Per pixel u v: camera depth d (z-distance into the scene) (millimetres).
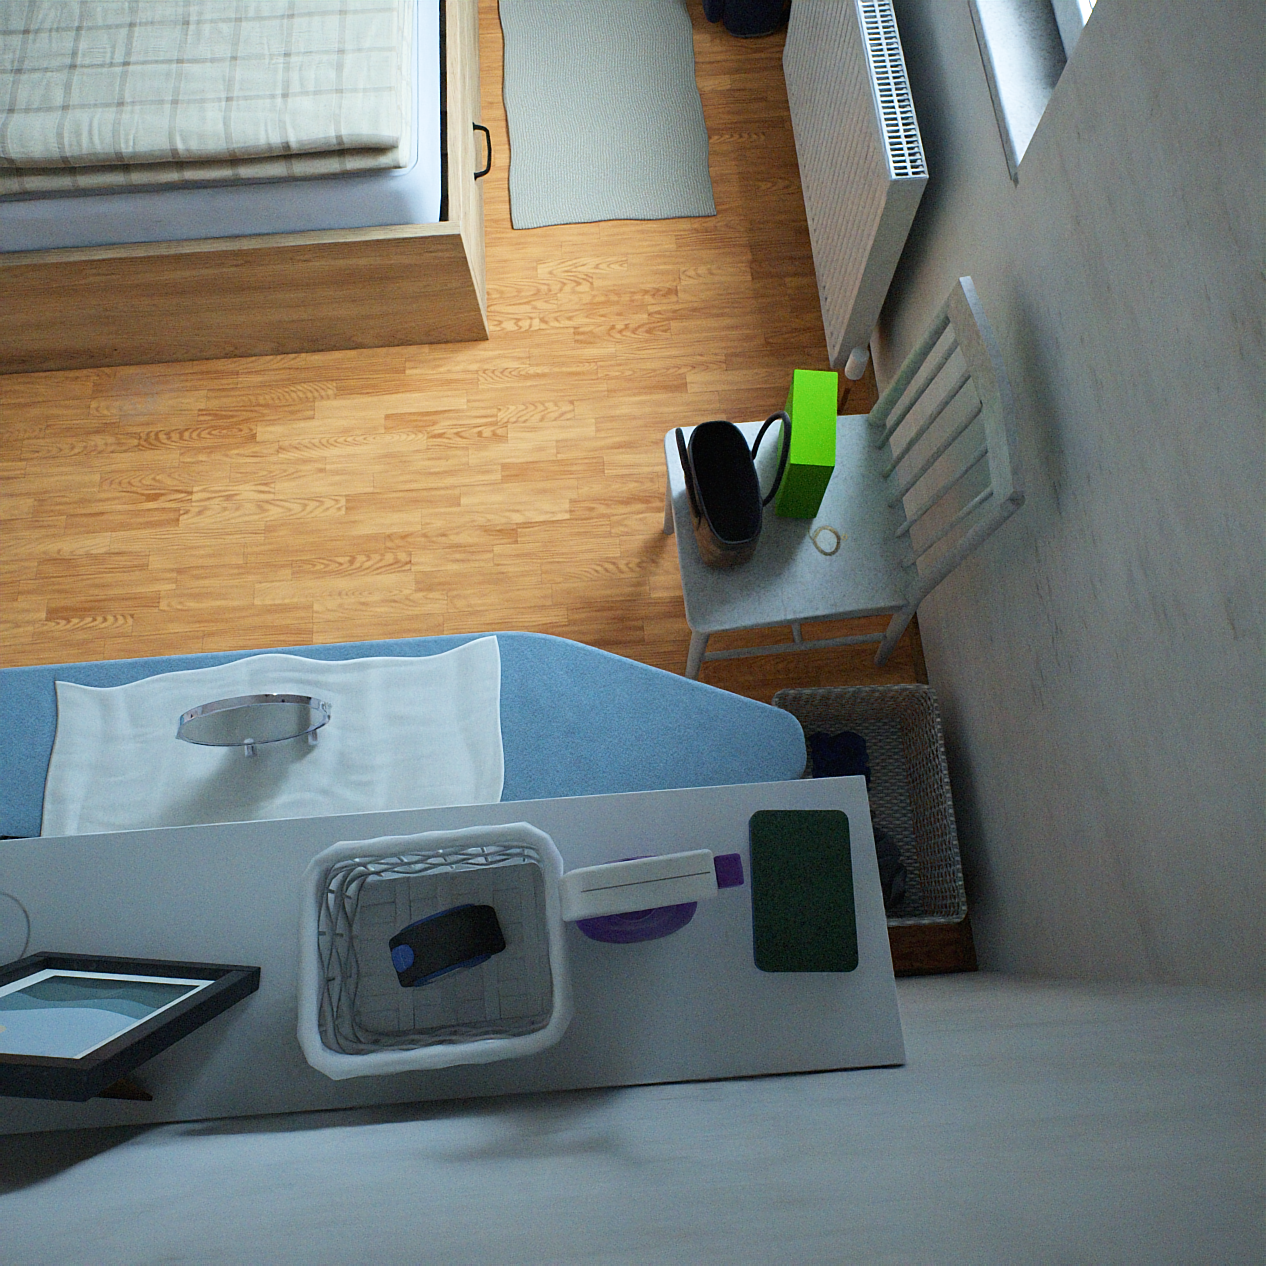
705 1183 386
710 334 2517
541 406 2457
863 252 1967
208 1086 674
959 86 1734
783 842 696
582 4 2877
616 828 725
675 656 2246
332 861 645
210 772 1287
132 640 2276
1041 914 1644
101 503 2388
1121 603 1303
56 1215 419
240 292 2273
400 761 1288
